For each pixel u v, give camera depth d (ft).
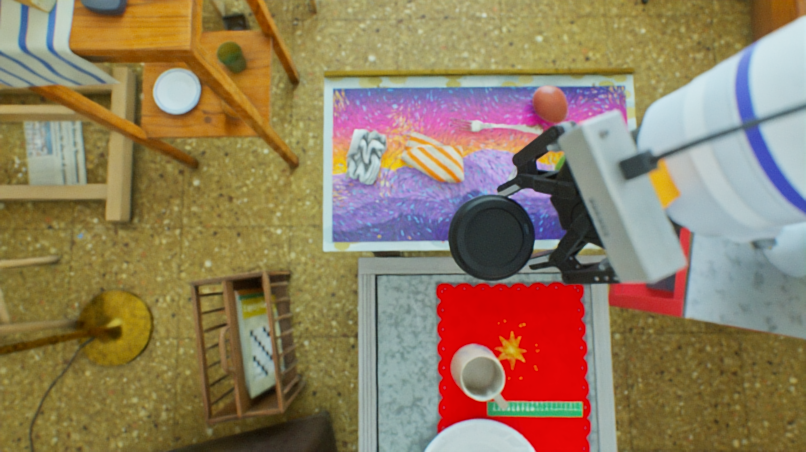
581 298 2.907
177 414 4.749
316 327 4.833
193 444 4.719
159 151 4.278
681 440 4.709
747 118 0.643
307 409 4.750
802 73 0.589
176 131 3.982
